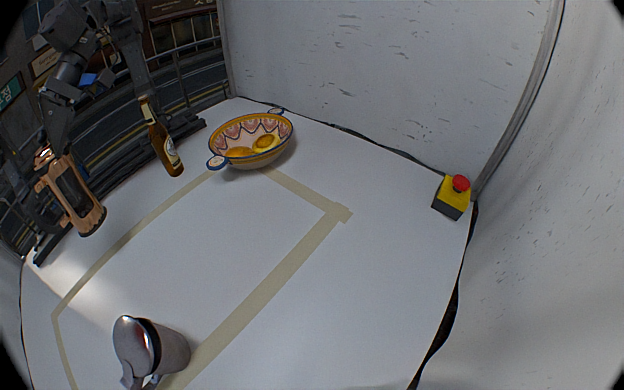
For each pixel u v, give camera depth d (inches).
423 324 9.71
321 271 12.27
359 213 15.40
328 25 16.19
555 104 6.05
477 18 8.37
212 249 12.93
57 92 3.84
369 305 10.76
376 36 14.54
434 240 13.70
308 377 7.93
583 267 2.52
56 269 8.56
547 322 2.93
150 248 12.41
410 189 17.24
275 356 8.66
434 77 14.14
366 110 20.65
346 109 22.33
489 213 12.42
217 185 17.17
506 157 12.36
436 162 18.73
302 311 10.53
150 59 65.12
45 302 5.74
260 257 12.78
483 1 7.13
